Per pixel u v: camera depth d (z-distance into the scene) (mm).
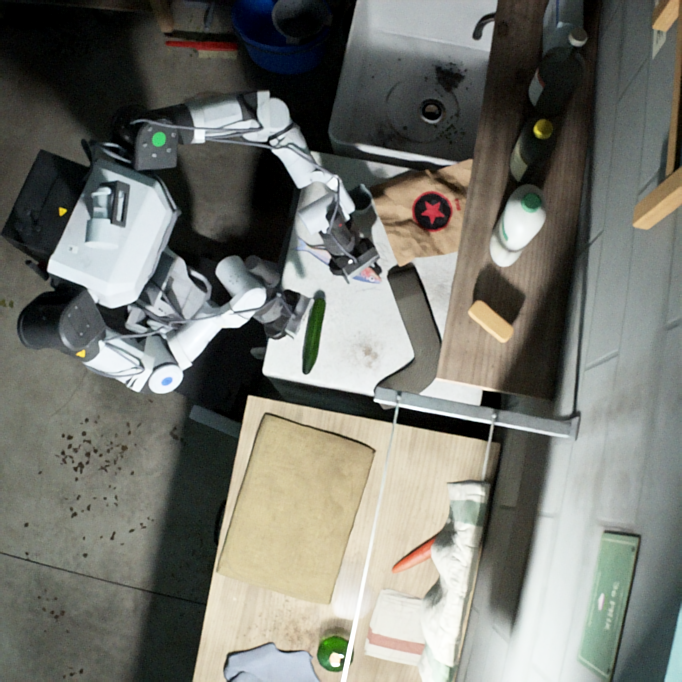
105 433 3049
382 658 2071
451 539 1553
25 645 2944
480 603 1997
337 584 2113
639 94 1360
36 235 1696
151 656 2938
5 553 2997
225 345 2893
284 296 2000
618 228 1383
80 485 3024
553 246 1710
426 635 1570
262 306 1913
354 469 2138
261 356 2690
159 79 3235
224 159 3184
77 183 1715
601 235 1498
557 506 1454
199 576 2978
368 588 2111
